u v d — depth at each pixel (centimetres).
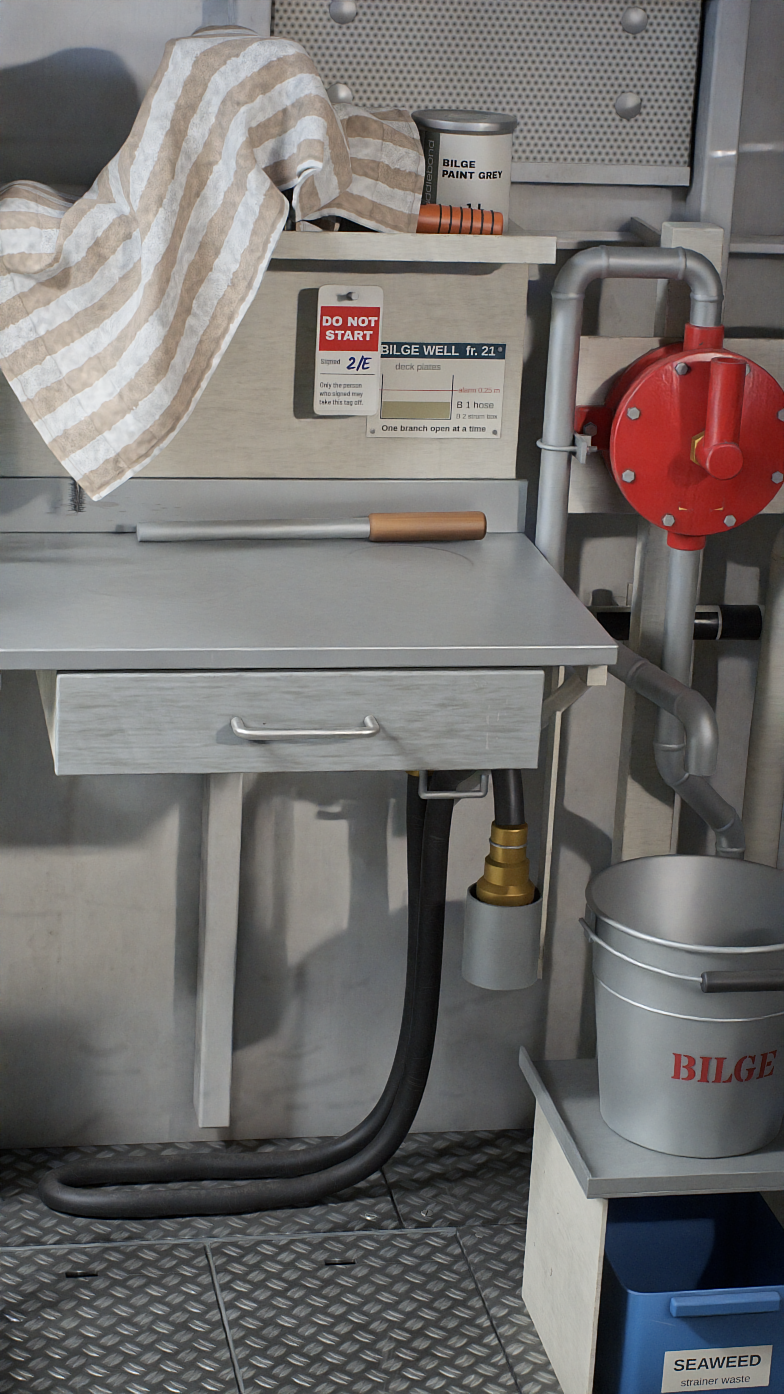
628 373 313.6
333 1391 311.5
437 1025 366.6
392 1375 315.2
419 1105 350.8
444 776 329.9
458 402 311.7
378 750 278.2
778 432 311.0
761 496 313.1
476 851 359.8
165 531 305.4
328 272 304.6
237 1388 311.1
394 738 278.1
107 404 290.5
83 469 291.7
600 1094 310.2
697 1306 300.8
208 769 275.6
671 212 337.9
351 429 310.6
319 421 309.7
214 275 290.4
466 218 296.6
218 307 291.1
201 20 321.0
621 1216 324.5
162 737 273.7
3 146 321.5
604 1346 309.3
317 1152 356.2
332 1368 315.9
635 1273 327.2
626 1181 294.3
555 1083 318.2
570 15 325.3
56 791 347.1
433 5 322.1
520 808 302.1
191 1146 363.8
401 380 309.8
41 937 352.8
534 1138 325.6
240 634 276.4
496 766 281.0
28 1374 311.7
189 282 289.5
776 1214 327.3
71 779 346.9
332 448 310.9
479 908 303.1
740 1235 327.9
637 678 307.4
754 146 337.2
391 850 357.6
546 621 285.8
